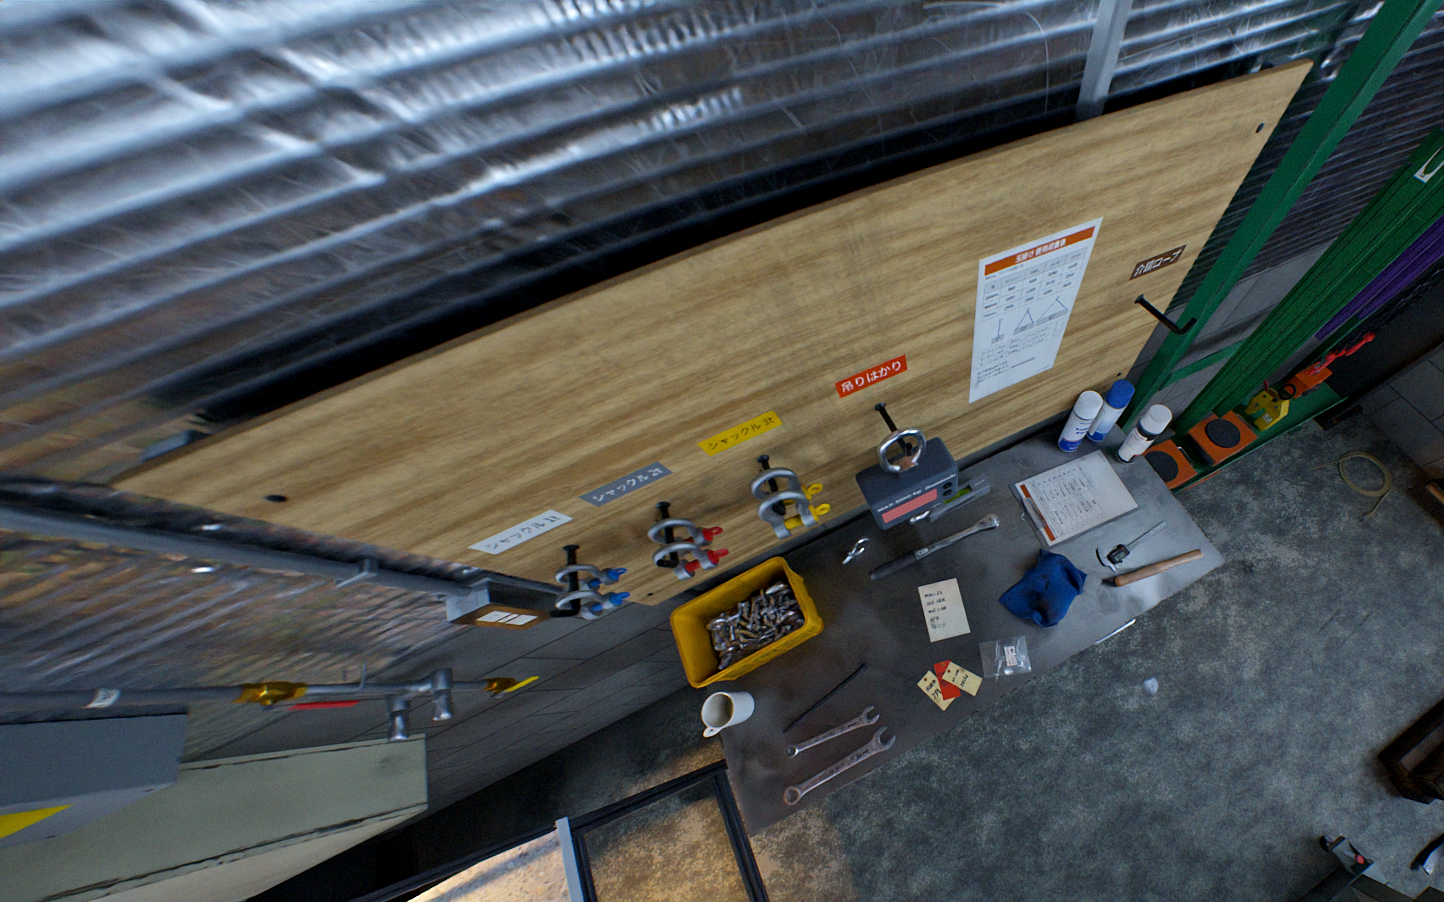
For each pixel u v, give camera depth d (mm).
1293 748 1635
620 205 334
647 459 525
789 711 932
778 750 902
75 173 201
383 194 263
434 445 374
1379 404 2153
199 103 204
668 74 283
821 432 658
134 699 436
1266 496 2062
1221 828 1539
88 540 318
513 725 1206
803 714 918
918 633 993
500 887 794
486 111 257
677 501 626
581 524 564
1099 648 1806
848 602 1024
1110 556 1038
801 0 283
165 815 594
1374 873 1370
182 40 188
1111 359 924
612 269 370
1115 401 1008
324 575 458
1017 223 486
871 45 322
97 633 400
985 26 345
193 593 417
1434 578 1883
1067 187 473
